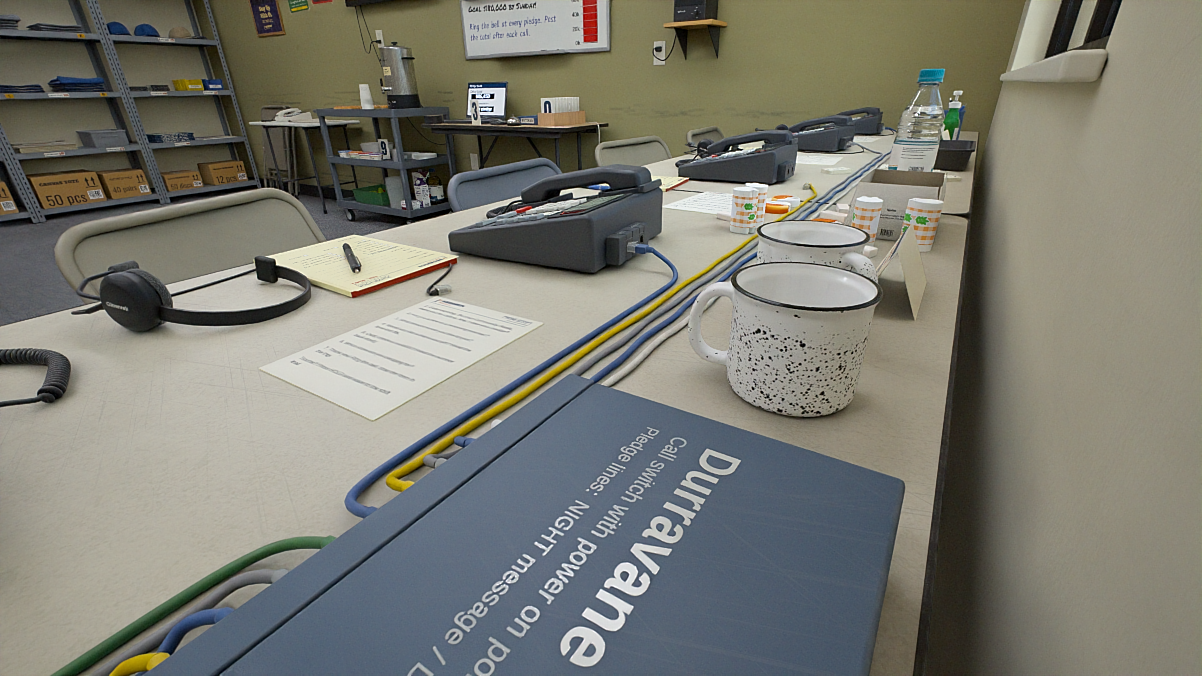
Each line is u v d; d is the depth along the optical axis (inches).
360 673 5.77
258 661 5.92
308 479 11.56
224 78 213.55
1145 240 7.95
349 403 14.27
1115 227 9.51
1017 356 15.22
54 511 10.81
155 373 16.11
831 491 8.22
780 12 99.81
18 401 13.95
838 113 90.78
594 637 6.09
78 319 20.15
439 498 8.24
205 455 12.40
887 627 8.18
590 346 16.83
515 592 6.67
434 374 15.64
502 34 134.16
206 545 9.92
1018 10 82.33
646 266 24.83
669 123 119.52
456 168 161.18
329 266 24.66
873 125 83.86
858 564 6.96
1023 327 15.47
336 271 23.95
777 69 103.62
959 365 31.98
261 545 9.89
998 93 87.18
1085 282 10.46
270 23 184.02
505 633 6.17
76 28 171.32
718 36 106.76
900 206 27.27
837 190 40.40
